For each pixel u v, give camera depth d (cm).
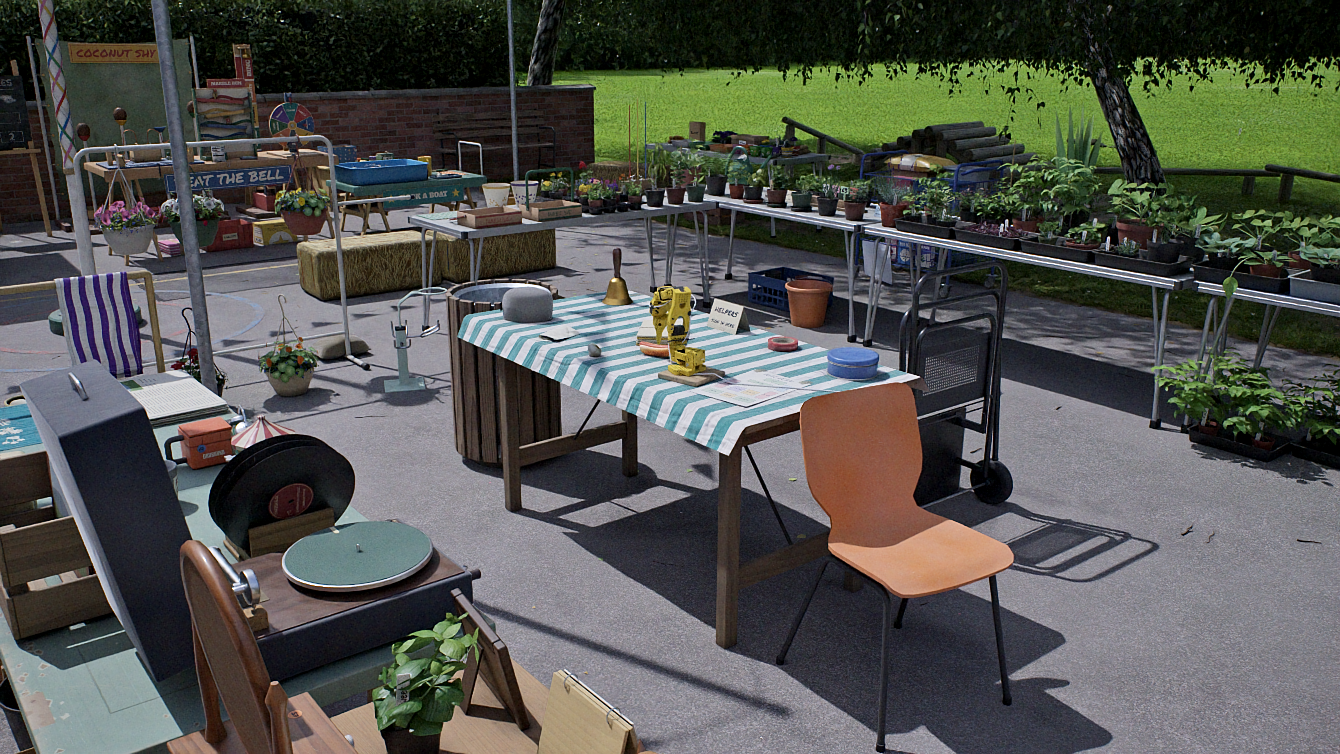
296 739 142.6
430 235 799.1
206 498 234.9
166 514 150.1
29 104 1024.6
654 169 667.2
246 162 877.6
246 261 863.3
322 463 200.5
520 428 440.6
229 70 1172.3
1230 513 410.1
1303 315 700.7
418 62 1314.5
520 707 158.2
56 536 177.9
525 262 817.3
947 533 293.9
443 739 157.9
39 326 670.3
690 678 304.4
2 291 290.2
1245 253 462.5
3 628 183.4
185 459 251.6
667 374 322.3
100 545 146.8
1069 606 343.1
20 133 941.9
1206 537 390.4
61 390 155.1
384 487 432.6
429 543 189.1
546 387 443.6
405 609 177.9
